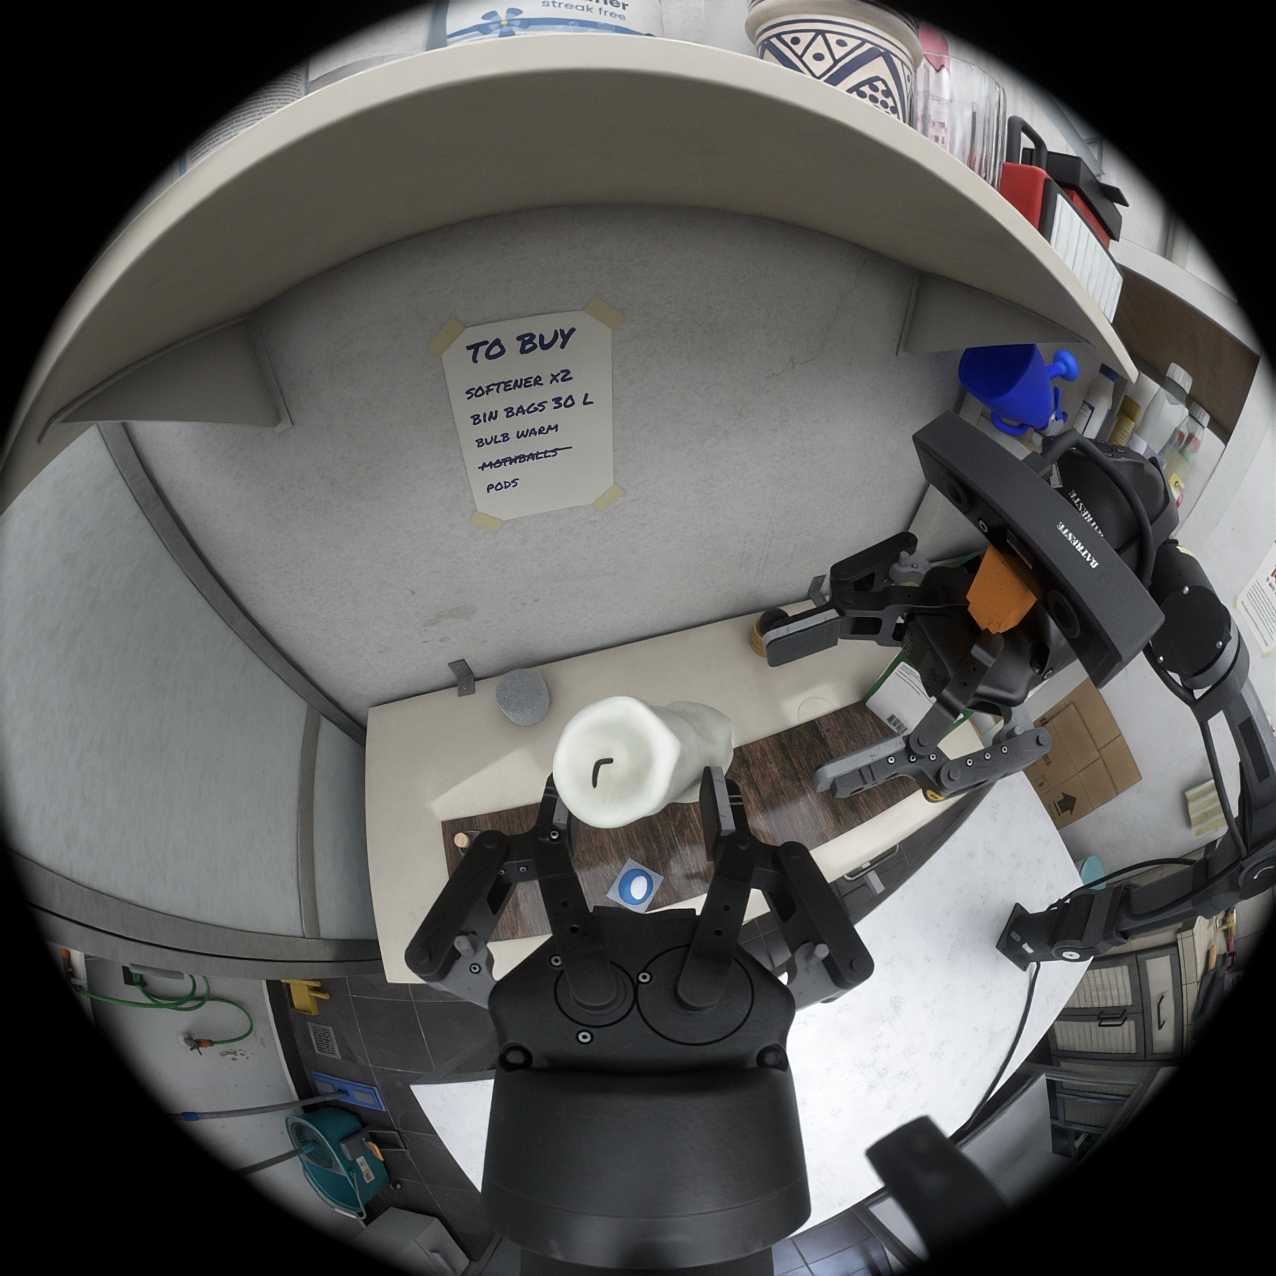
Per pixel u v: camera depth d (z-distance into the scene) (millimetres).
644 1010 71
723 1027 66
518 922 371
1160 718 496
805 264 242
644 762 126
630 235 204
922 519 564
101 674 88
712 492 456
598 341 278
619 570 514
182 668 201
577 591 520
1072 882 299
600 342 280
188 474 177
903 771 133
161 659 171
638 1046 61
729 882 105
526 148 58
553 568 476
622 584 536
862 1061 228
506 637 545
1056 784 925
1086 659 75
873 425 424
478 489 358
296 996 629
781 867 117
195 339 74
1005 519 94
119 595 114
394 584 407
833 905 99
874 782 133
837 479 489
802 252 231
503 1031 60
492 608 494
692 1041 63
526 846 121
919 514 568
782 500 496
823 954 84
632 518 454
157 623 168
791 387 361
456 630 501
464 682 570
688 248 222
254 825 255
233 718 272
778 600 679
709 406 362
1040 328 153
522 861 116
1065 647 111
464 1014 776
